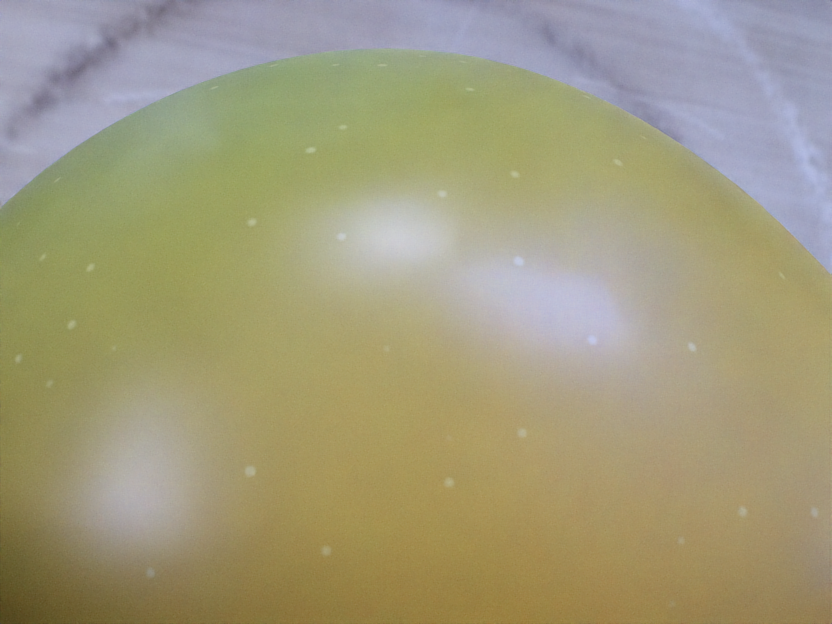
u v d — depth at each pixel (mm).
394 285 109
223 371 108
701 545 108
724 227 120
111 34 404
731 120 479
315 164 114
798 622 110
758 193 482
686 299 114
